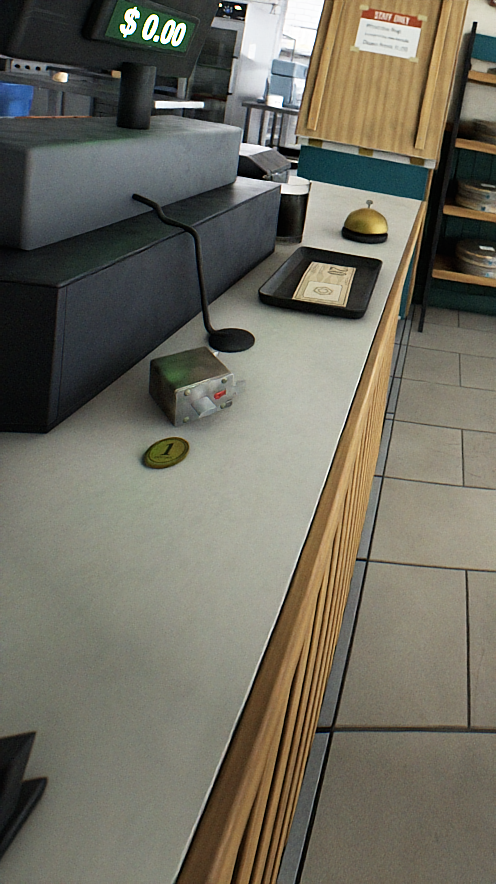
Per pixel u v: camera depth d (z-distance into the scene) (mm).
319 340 463
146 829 152
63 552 213
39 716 169
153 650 185
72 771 160
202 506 246
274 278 558
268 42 4807
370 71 2183
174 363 323
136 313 342
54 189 304
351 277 628
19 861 148
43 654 182
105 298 303
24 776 159
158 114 4941
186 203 473
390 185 2239
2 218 285
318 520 254
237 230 527
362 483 837
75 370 284
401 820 724
